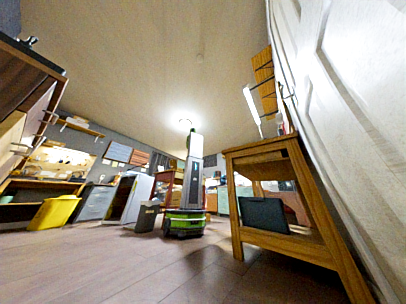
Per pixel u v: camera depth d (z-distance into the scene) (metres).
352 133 0.323
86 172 3.127
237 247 0.879
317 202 0.734
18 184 2.478
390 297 0.459
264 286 0.628
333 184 0.571
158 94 2.452
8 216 2.394
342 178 0.497
